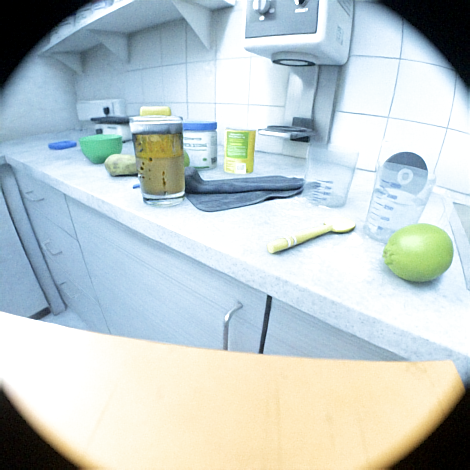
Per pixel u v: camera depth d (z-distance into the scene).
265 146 0.850
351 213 0.400
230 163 0.577
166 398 0.131
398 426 0.116
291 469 0.102
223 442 0.113
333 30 0.449
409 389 0.136
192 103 0.958
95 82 1.298
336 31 0.464
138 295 0.545
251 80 0.781
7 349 0.145
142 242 0.435
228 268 0.292
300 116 0.710
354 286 0.236
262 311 0.318
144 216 0.360
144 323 0.595
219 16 0.743
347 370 0.150
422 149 0.584
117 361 0.150
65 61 1.216
